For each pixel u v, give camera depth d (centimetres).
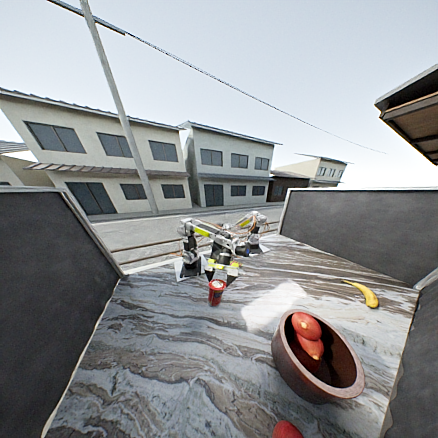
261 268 75.6
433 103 86.2
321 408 27.2
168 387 30.2
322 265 78.3
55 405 27.4
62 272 37.2
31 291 28.9
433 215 52.3
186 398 28.6
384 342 38.8
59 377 29.4
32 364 25.7
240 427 25.1
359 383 22.4
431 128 131.7
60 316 33.4
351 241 79.4
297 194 103.3
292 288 60.2
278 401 28.1
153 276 69.0
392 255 65.2
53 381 28.1
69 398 28.6
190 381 31.1
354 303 52.1
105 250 58.3
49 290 32.8
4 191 27.0
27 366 24.9
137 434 24.4
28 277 29.2
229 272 44.9
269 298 54.7
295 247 102.8
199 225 55.0
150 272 72.4
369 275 69.0
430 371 26.1
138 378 31.6
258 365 33.9
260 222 86.6
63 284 36.5
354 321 45.0
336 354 30.5
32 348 26.4
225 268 46.5
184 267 74.8
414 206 55.8
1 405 20.8
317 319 34.0
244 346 38.0
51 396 27.1
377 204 65.5
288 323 38.8
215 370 33.0
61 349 31.7
